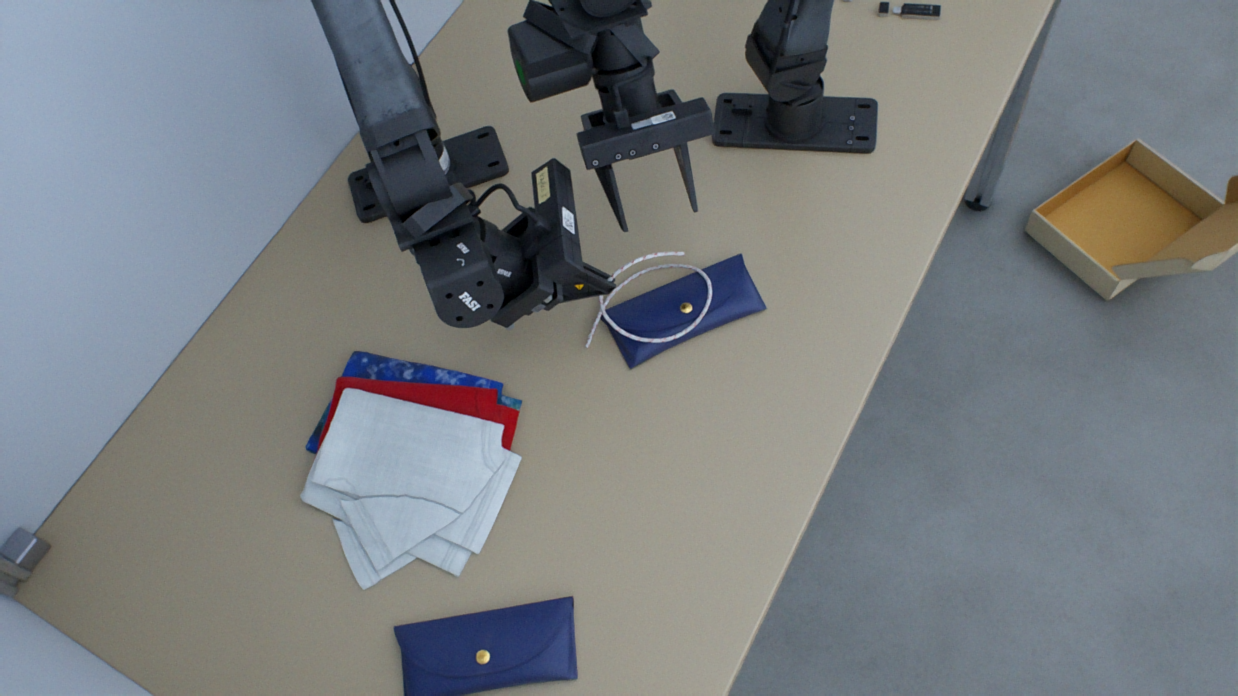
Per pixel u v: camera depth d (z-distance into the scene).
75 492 1.060
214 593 0.985
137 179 0.988
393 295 1.133
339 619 0.957
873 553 1.688
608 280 1.011
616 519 0.971
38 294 0.937
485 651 0.900
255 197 1.145
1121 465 1.708
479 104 1.260
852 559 1.687
